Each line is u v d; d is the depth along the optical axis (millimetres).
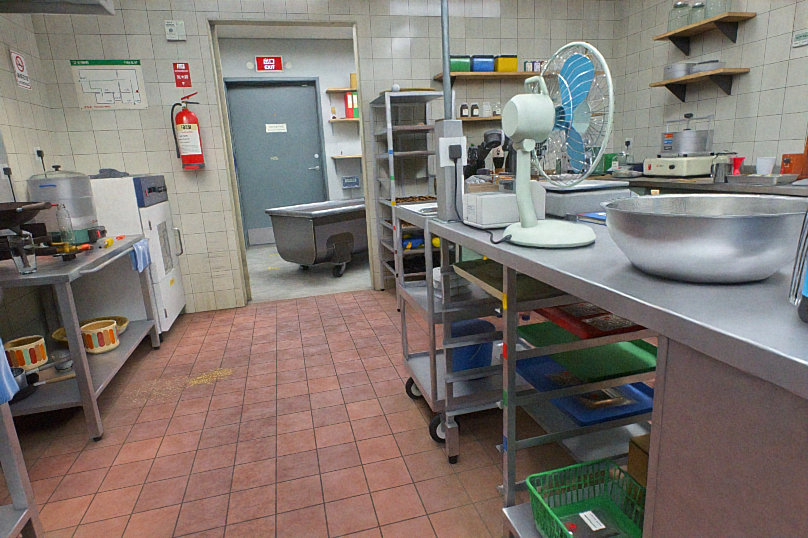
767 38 2826
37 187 2301
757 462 487
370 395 2182
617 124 4135
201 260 3518
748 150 3014
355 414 2026
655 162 3191
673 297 621
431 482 1579
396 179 3773
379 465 1681
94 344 2325
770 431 470
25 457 1843
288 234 4409
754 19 2888
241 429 1957
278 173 6293
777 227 591
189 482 1644
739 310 561
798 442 444
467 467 1645
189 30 3186
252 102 6028
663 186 2897
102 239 2614
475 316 1667
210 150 3375
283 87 6086
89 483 1667
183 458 1782
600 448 1390
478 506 1460
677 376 578
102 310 2839
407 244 3500
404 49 3576
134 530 1437
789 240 600
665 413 604
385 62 3560
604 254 890
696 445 561
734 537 524
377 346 2747
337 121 6019
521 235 1001
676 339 566
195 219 3447
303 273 4658
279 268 4938
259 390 2288
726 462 523
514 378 1139
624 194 1380
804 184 2188
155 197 3029
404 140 3723
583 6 3873
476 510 1444
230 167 3556
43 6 2389
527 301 1124
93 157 3197
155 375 2518
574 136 967
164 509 1520
